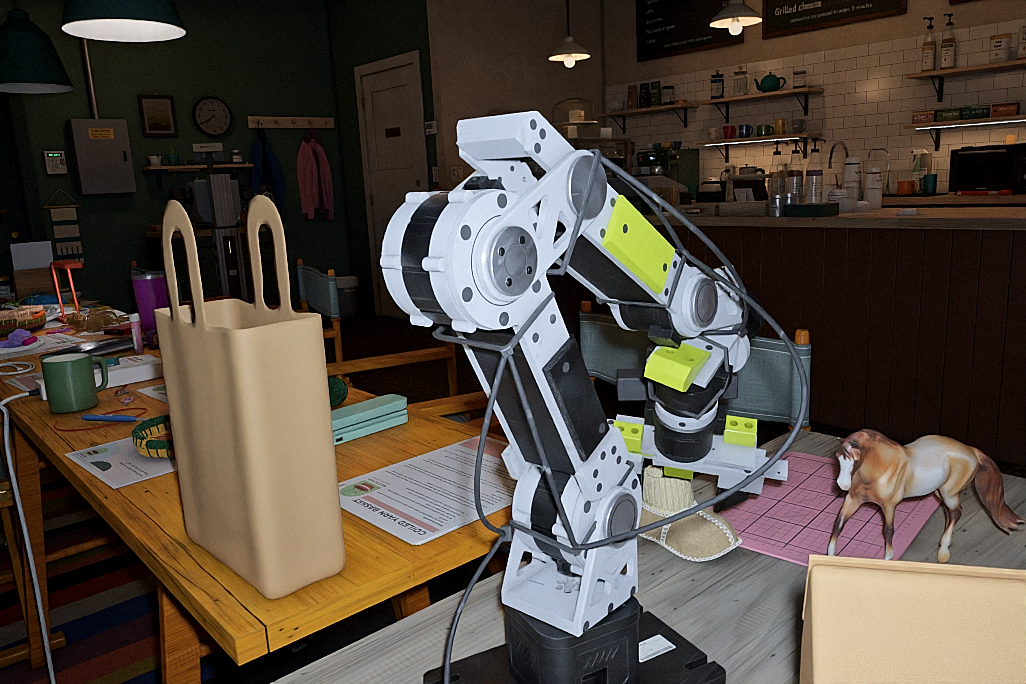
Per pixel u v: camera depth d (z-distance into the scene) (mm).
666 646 638
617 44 6621
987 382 2898
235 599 728
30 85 2775
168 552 830
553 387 499
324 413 730
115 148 5576
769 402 1387
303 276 3121
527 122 463
